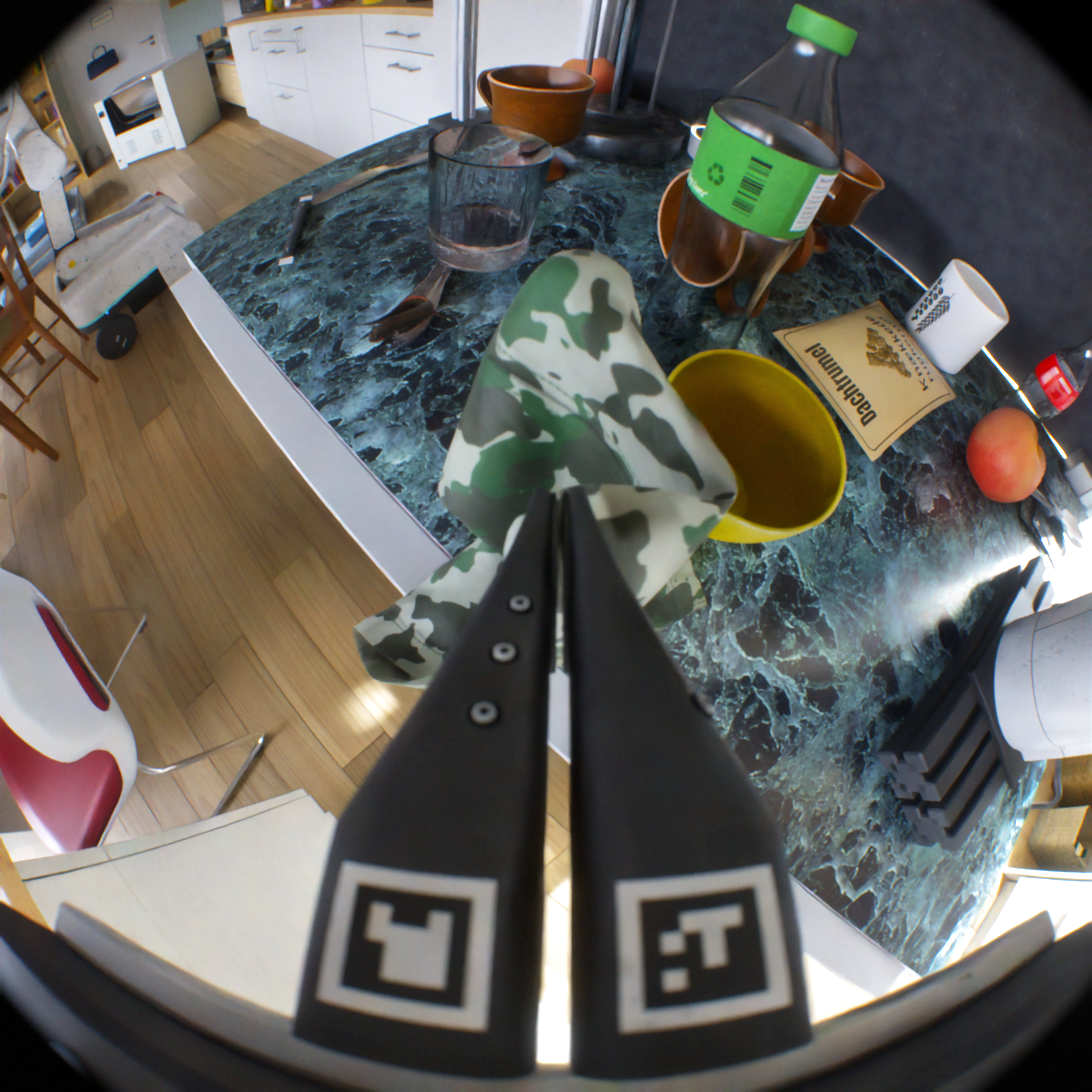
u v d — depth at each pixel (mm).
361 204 351
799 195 160
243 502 1154
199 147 1892
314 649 1055
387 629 227
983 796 188
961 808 186
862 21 200
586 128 373
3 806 520
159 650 998
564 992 825
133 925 232
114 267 996
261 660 1030
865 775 230
